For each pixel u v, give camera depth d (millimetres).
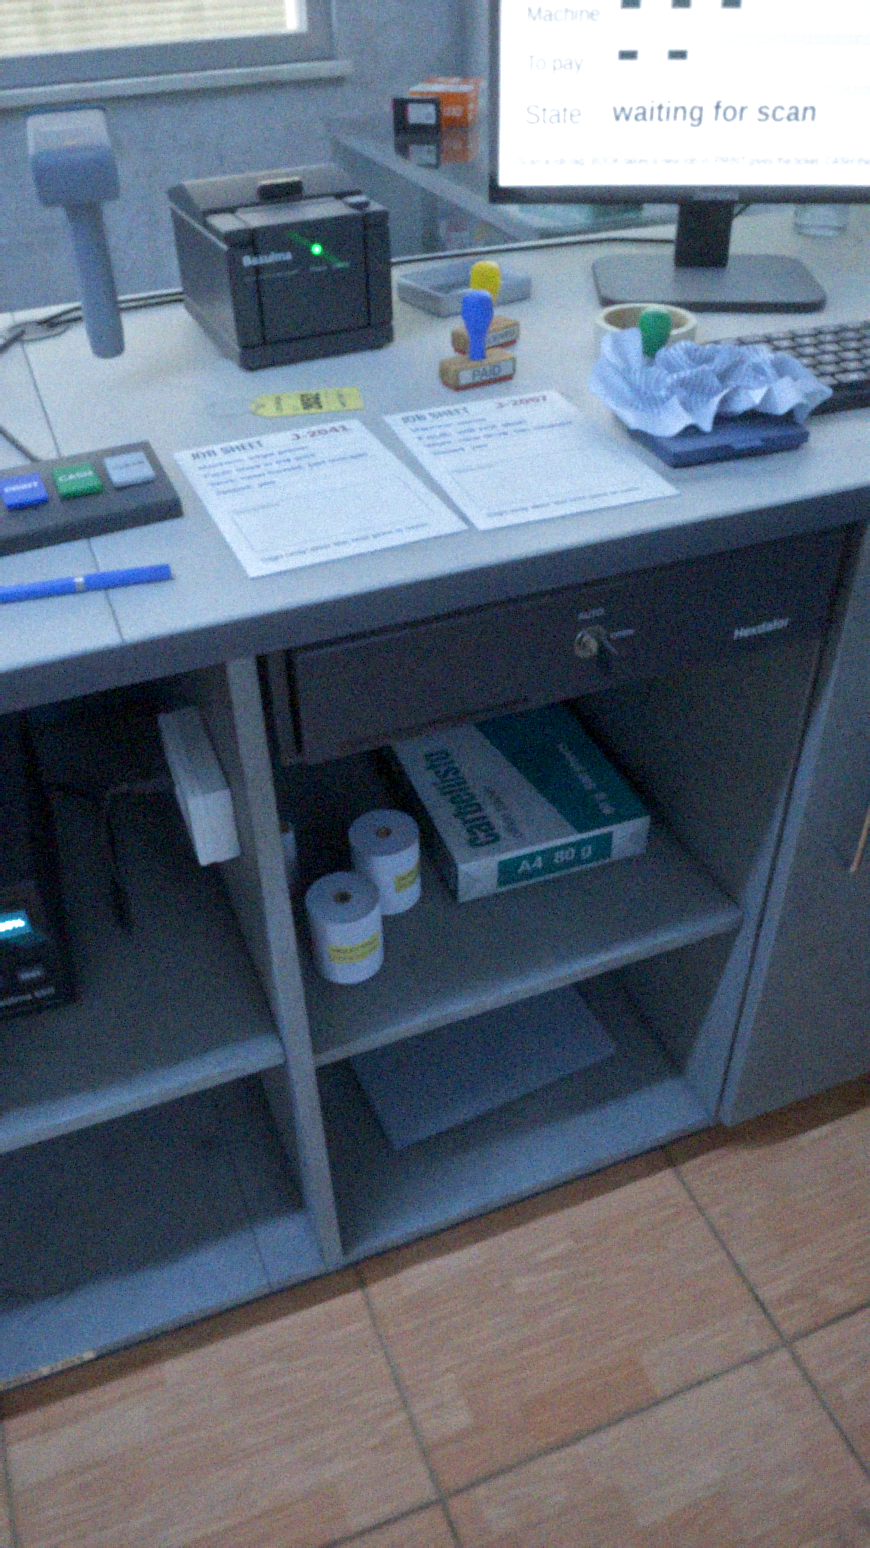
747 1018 1198
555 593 763
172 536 755
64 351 1049
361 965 1074
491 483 803
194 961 1083
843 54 1020
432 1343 1232
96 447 873
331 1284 1286
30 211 2181
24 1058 998
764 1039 1221
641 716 1245
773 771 1029
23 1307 1168
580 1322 1246
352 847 1120
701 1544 1073
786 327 1058
